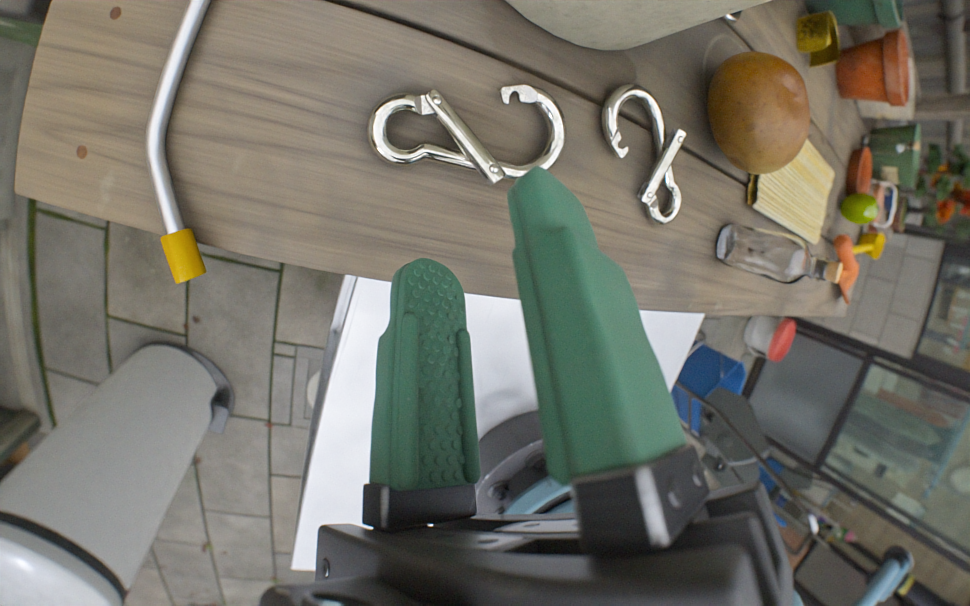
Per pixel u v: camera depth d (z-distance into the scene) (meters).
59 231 0.598
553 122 0.169
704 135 0.232
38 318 0.580
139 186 0.111
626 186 0.207
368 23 0.139
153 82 0.107
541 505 0.237
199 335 0.805
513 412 0.329
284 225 0.140
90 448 0.362
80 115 0.095
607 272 0.067
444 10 0.151
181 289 0.774
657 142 0.203
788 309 0.358
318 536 0.057
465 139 0.147
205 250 0.792
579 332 0.051
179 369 0.711
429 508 0.065
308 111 0.136
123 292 0.701
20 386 0.541
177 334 0.782
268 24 0.123
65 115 0.091
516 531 0.053
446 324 0.105
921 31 0.402
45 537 0.189
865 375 1.354
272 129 0.132
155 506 0.411
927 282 1.146
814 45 0.265
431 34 0.159
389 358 0.087
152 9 0.101
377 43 0.142
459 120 0.148
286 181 0.137
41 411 0.576
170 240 0.107
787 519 2.192
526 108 0.174
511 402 0.326
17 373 0.537
